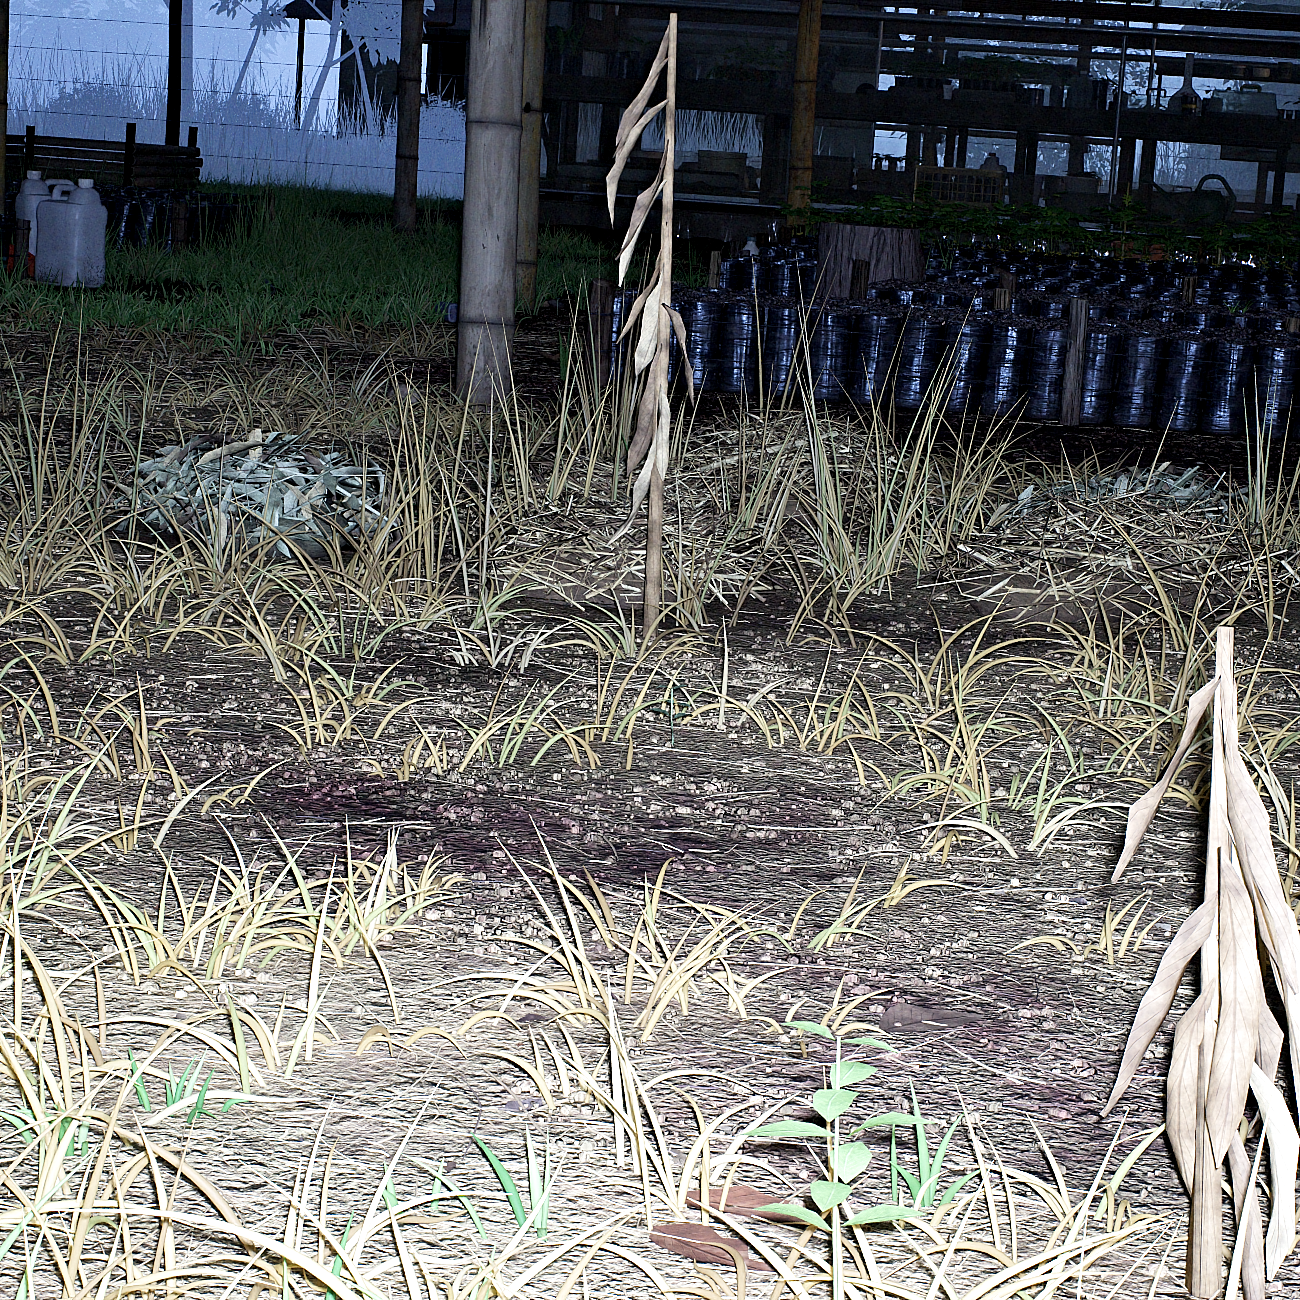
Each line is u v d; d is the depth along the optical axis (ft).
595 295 21.201
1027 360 21.004
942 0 50.544
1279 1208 4.532
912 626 11.151
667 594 11.140
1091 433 20.102
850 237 28.094
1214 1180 4.610
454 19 52.012
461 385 18.590
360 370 21.160
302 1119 5.140
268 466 11.993
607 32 61.184
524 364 22.715
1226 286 33.710
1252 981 4.469
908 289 25.621
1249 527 11.877
